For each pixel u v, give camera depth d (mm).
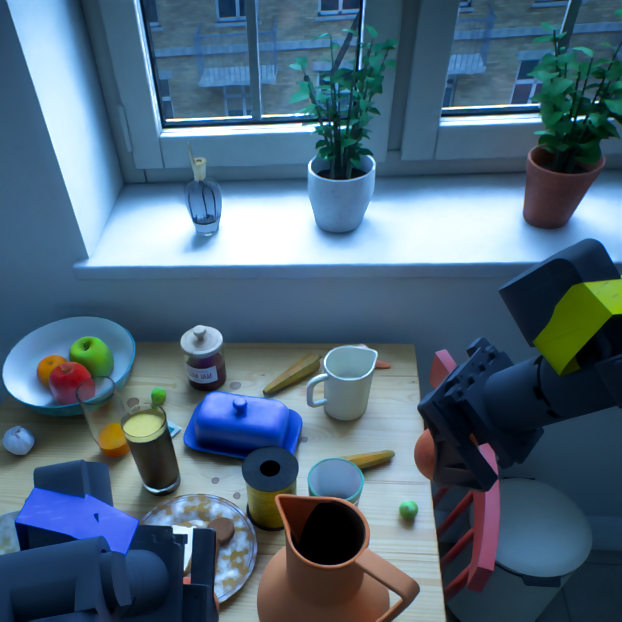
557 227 994
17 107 861
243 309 1107
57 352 1112
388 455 905
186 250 1046
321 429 971
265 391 1015
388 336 1121
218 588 792
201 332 970
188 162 1146
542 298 418
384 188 1122
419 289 1032
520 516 1238
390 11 924
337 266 986
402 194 1104
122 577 387
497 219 1026
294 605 631
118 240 1085
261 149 1112
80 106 995
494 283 1007
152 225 1108
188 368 1013
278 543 844
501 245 978
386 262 975
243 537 838
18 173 942
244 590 803
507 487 1298
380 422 970
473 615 1417
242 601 793
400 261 973
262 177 1176
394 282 1026
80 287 1107
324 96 898
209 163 1143
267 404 932
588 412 447
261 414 920
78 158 994
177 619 503
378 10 925
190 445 952
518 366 483
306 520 621
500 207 1049
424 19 928
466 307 1051
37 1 838
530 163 940
